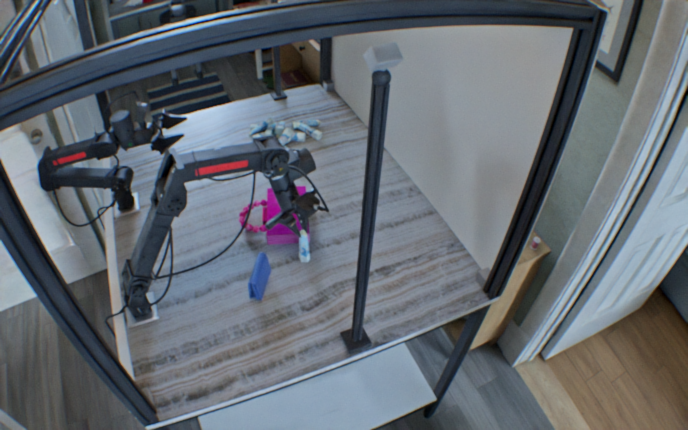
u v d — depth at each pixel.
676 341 2.113
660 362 2.030
